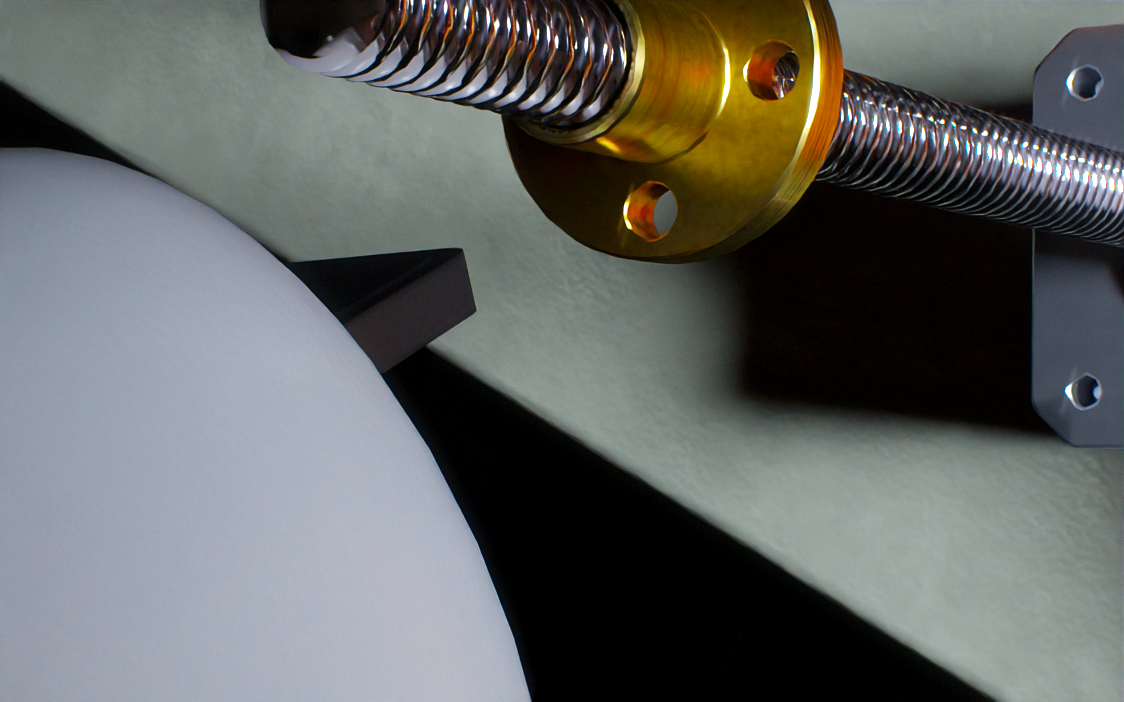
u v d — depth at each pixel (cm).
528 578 108.6
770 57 16.1
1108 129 26.9
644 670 125.6
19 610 11.2
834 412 32.7
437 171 35.9
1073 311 27.0
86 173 13.9
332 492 13.2
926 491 32.1
